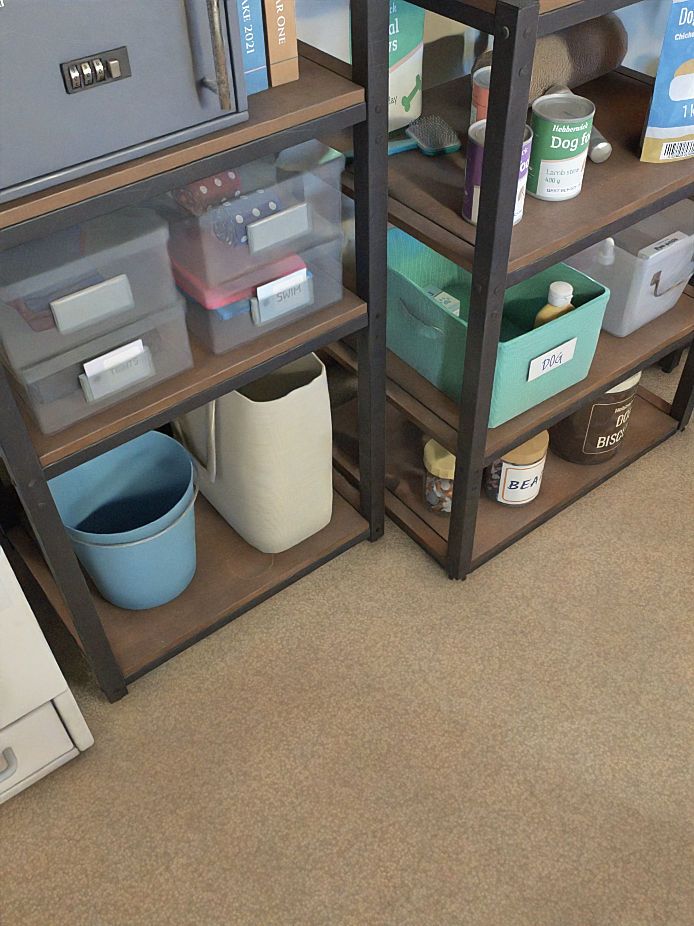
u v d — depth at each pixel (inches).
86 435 38.54
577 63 51.71
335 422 65.98
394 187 46.00
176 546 50.01
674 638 53.30
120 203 33.13
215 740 49.33
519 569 57.29
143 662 50.57
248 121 35.19
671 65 43.78
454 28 60.85
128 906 43.23
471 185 41.92
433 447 57.07
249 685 51.74
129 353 38.27
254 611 55.45
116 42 30.15
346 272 47.11
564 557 57.89
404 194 45.45
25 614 39.62
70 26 28.93
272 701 50.96
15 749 44.74
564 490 60.52
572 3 33.74
